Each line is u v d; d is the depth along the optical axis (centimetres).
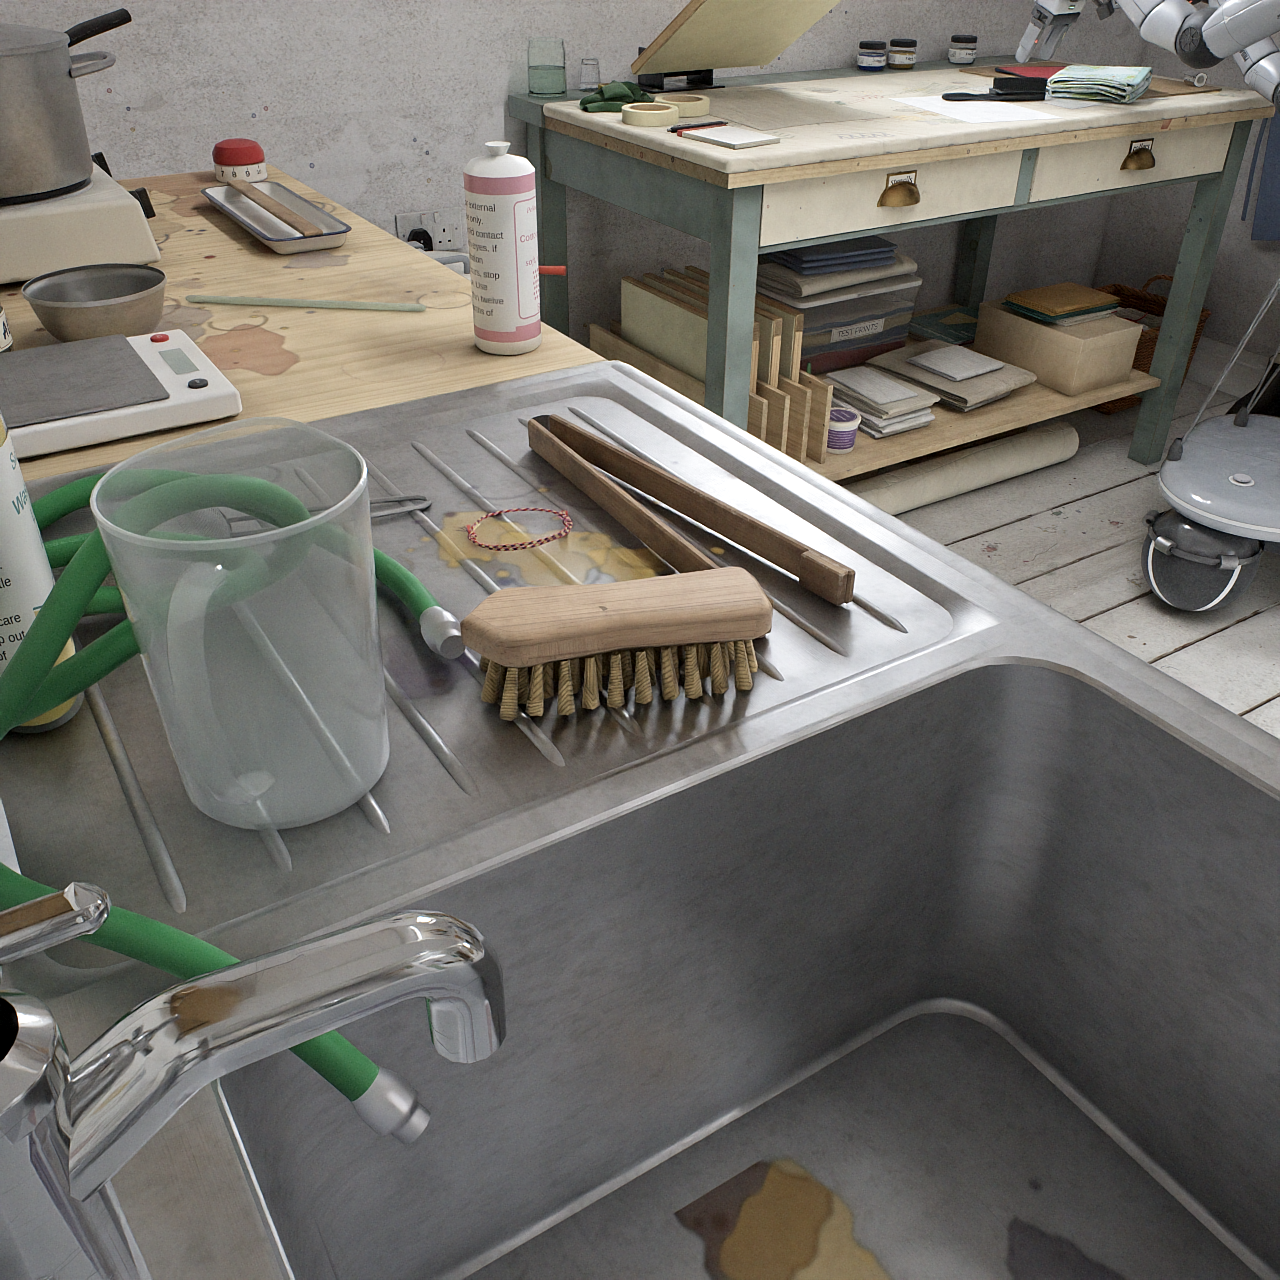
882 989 73.1
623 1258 61.9
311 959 27.5
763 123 212.4
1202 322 332.1
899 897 69.3
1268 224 315.5
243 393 94.5
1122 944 64.6
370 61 224.1
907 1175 66.1
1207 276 275.0
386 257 128.3
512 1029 55.2
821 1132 68.3
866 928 68.8
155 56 204.3
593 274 273.0
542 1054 57.3
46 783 54.6
